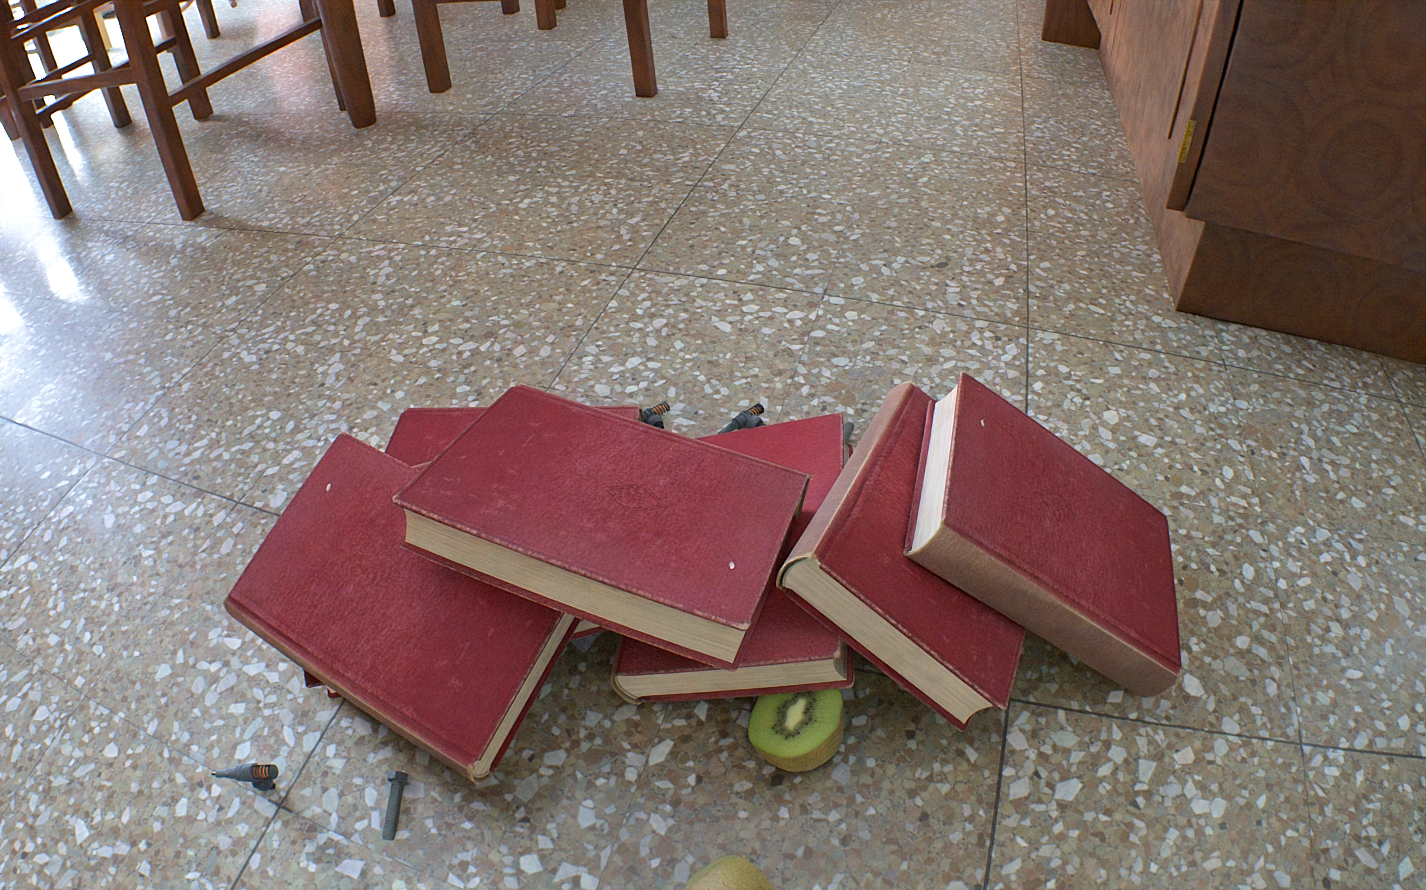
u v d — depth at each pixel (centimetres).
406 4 190.4
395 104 127.8
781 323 75.6
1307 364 70.2
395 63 147.4
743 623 37.3
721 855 40.3
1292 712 44.0
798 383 69.1
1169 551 50.5
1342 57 52.7
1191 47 61.4
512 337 75.2
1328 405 65.7
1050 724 45.2
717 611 37.7
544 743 45.4
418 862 39.6
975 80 127.8
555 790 43.2
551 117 117.4
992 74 130.6
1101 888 37.5
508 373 71.1
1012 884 38.2
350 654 41.8
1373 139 55.9
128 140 131.5
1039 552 43.4
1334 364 70.2
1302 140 58.5
